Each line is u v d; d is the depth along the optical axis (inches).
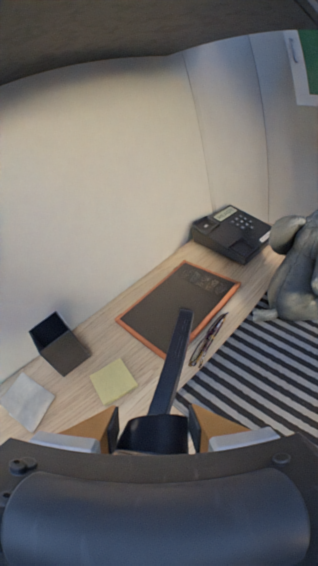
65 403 16.14
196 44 14.15
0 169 13.56
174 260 27.26
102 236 21.44
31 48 7.35
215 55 21.24
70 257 20.00
